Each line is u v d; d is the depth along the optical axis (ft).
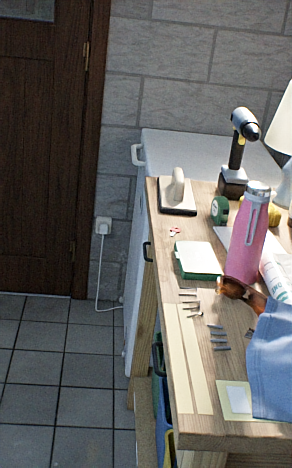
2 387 7.001
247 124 5.075
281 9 7.167
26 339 7.872
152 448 5.744
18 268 8.618
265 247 4.638
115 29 7.171
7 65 7.326
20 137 7.752
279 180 6.457
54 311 8.529
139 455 5.647
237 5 7.119
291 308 3.645
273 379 3.116
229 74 7.489
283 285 3.860
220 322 3.662
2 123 7.655
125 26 7.162
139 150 7.888
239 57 7.399
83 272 8.656
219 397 3.039
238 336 3.550
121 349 7.918
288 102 5.072
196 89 7.558
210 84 7.542
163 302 3.791
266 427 2.887
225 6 7.118
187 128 7.787
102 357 7.720
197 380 3.139
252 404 3.006
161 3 7.065
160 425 5.489
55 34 7.164
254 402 3.021
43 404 6.829
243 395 3.068
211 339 3.464
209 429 2.830
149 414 6.155
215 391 3.080
